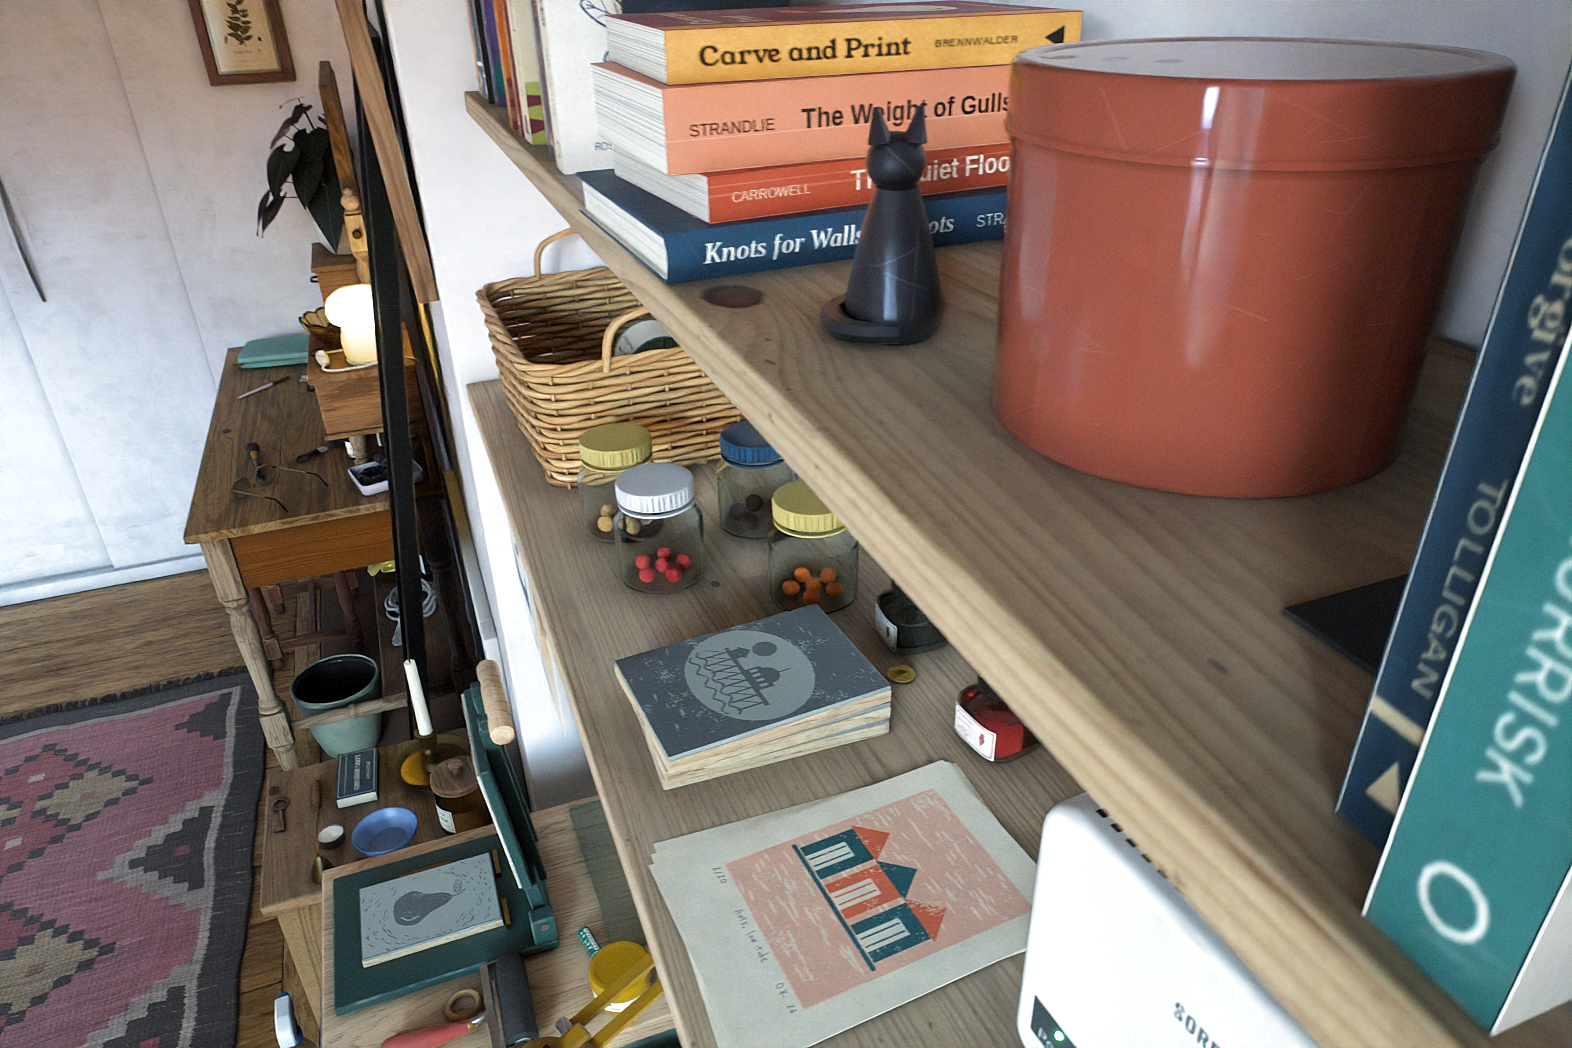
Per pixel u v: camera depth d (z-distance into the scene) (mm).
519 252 1185
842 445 304
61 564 3282
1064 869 399
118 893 2224
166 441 3205
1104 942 386
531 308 1159
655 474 808
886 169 365
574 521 925
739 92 444
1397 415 274
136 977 2040
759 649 689
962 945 524
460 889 1199
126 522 3268
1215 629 220
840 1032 487
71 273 2918
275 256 3075
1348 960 151
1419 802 142
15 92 2695
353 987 1103
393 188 1146
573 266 1215
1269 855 166
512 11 746
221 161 2919
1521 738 126
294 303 3151
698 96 438
